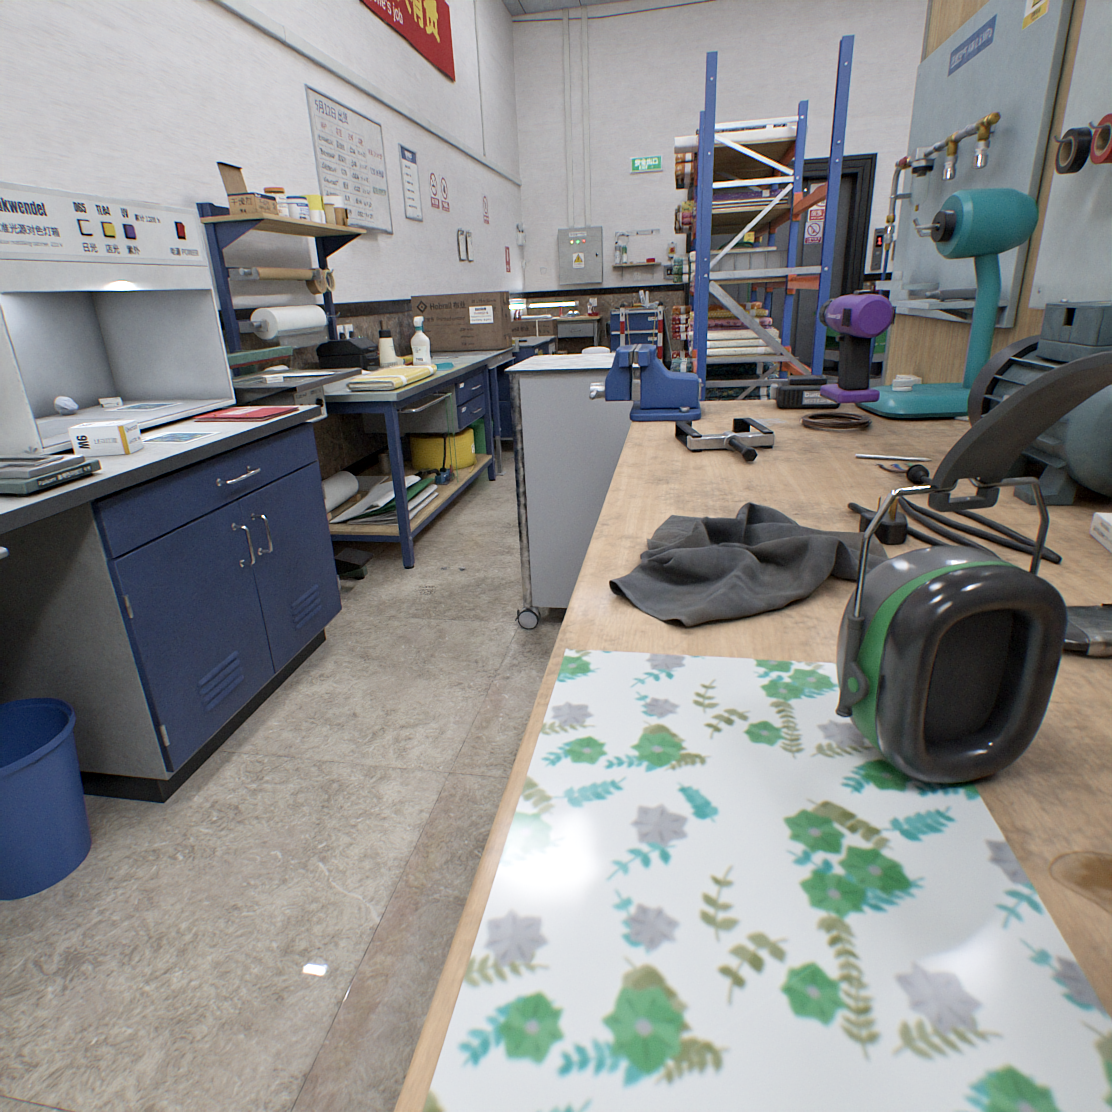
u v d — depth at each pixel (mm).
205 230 2699
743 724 384
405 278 4679
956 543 622
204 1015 1127
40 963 1233
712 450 1011
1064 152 1069
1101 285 1031
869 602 322
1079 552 589
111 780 1623
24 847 1337
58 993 1177
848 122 7123
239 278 2711
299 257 3371
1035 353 782
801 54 7001
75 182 2115
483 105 6409
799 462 921
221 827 1533
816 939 257
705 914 270
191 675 1596
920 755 315
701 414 1290
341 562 2637
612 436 2058
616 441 2061
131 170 2329
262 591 1866
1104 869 281
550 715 401
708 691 416
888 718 313
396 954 1215
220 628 1695
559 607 2297
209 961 1220
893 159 7159
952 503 305
